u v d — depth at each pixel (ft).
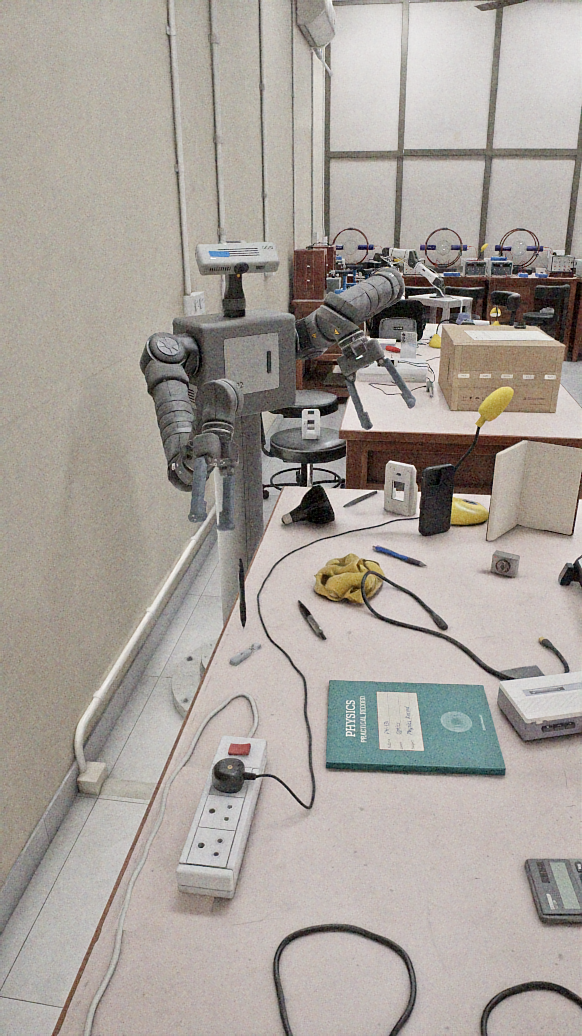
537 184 24.740
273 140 15.411
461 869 2.676
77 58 6.043
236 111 11.905
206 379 6.287
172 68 8.433
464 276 24.486
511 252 25.795
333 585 4.501
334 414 19.045
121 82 7.026
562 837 2.802
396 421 8.214
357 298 5.182
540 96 23.602
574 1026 2.126
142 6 7.432
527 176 24.682
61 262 6.020
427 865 2.696
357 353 4.884
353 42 23.747
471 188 25.112
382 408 8.737
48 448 5.986
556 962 2.322
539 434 7.716
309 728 3.409
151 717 7.859
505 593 4.588
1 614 5.363
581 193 24.645
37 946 5.362
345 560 4.759
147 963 2.343
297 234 19.732
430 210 25.613
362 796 3.025
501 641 4.086
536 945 2.381
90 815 6.575
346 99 24.510
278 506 5.948
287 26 16.397
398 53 23.693
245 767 3.018
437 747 3.237
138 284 7.857
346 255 26.686
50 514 6.084
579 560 4.613
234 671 3.856
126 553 7.935
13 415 5.394
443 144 24.658
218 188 10.911
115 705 7.722
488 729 3.343
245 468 6.983
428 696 3.577
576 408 8.685
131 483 7.982
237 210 12.388
